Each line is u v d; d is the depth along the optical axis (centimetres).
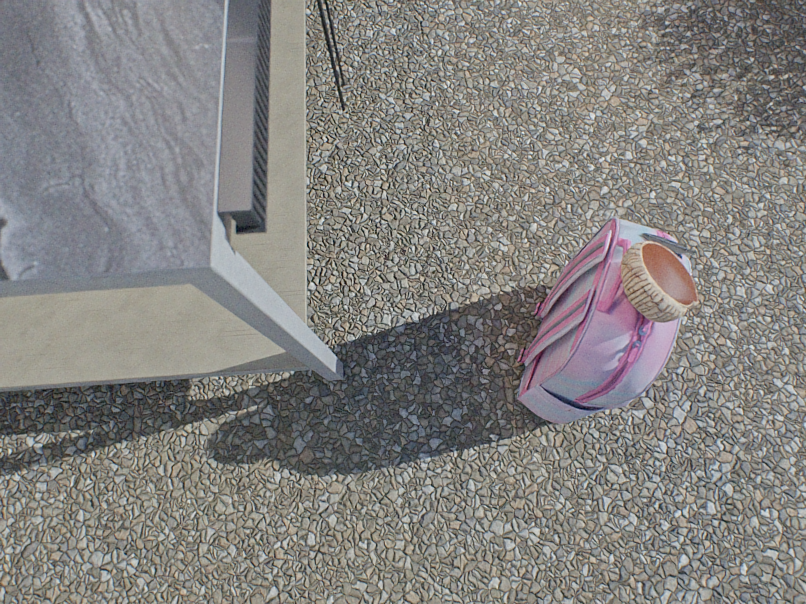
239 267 47.0
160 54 44.0
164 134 41.5
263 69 47.0
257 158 42.8
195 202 39.5
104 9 45.6
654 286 60.4
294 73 108.0
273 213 98.2
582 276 86.2
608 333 69.4
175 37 44.5
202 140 41.2
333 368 97.0
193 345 90.7
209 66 43.5
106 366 89.9
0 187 40.4
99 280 39.2
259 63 45.4
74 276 38.1
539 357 97.6
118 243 38.7
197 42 44.3
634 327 68.7
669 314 61.5
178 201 39.6
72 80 43.4
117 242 38.7
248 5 45.8
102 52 44.2
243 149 41.2
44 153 41.2
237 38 44.7
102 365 90.0
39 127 42.0
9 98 43.0
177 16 45.2
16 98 42.9
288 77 107.7
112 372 89.5
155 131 41.6
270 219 97.8
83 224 39.2
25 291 43.1
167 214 39.3
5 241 38.9
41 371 89.9
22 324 92.6
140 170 40.5
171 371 89.3
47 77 43.5
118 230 39.0
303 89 106.7
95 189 40.1
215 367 89.4
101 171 40.6
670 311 61.2
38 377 89.6
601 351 70.4
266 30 48.8
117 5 45.7
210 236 38.6
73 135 41.7
